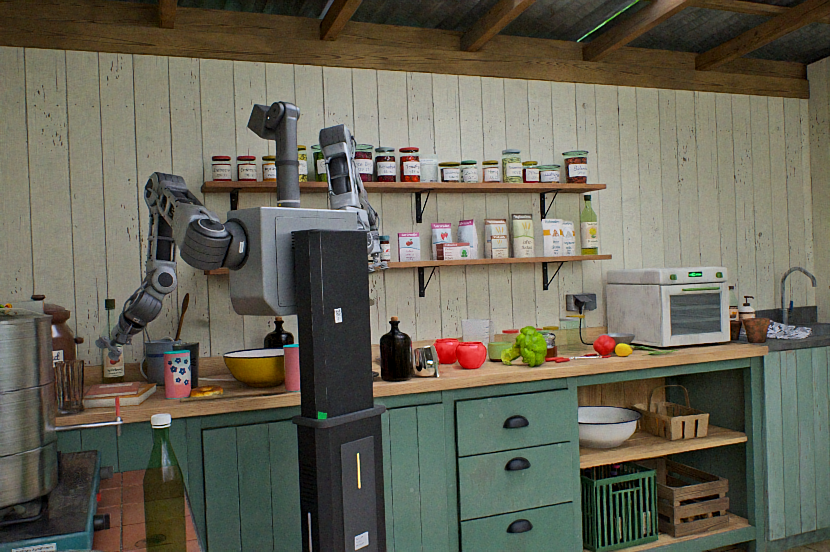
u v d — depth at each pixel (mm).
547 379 2663
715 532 2983
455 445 2530
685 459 3476
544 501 2632
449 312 3138
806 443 3111
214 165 2678
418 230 3089
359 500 1815
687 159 3615
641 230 3510
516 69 3249
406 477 2439
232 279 1860
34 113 2562
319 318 1764
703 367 2928
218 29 2833
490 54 3203
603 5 3107
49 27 2567
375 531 1855
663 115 3563
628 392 3433
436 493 2478
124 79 2671
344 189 2192
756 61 3839
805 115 3910
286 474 2293
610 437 2898
